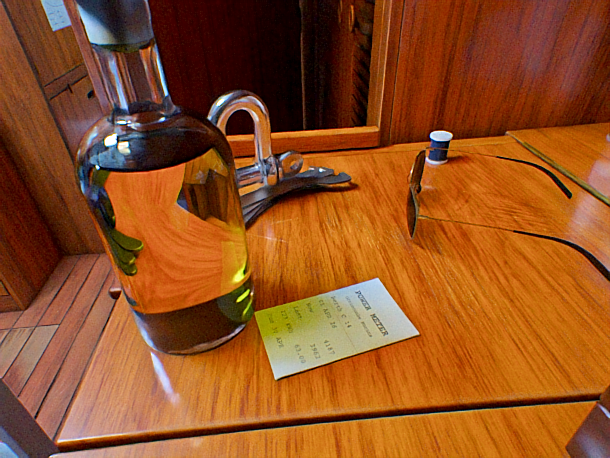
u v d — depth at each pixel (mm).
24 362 1186
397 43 465
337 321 271
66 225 1523
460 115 523
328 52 960
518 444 202
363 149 511
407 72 485
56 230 1533
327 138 495
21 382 1131
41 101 1255
